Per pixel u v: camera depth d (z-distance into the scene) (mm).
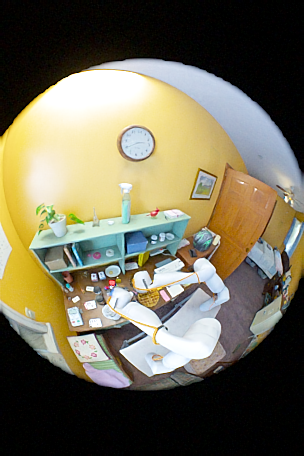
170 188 866
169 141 607
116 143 483
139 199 786
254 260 1622
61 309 643
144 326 177
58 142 305
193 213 1258
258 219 848
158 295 719
